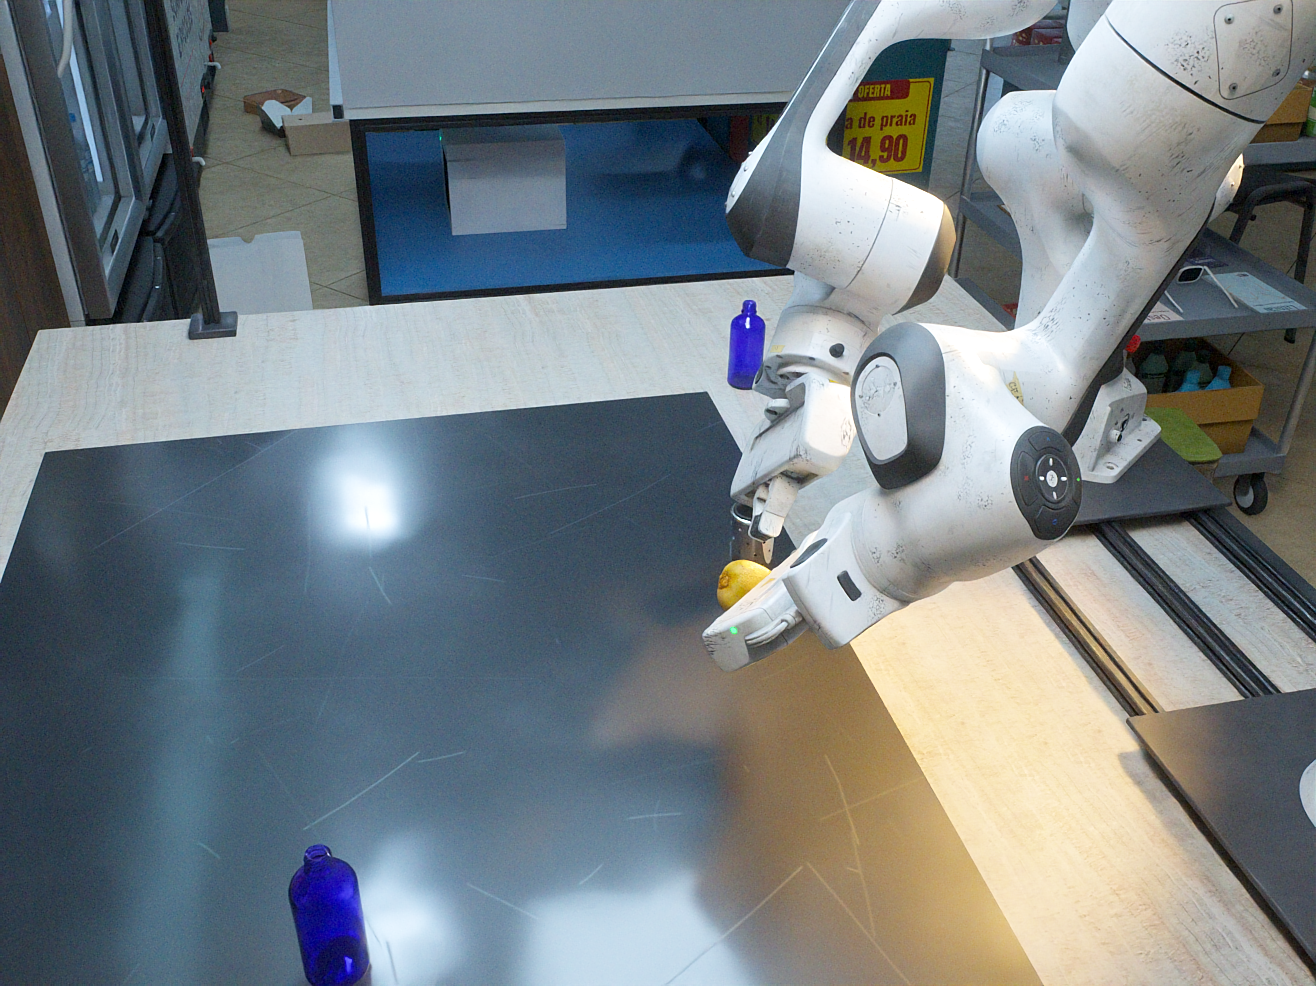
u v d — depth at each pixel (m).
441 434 1.479
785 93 3.256
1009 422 0.796
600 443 1.470
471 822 0.974
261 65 6.128
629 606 1.209
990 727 1.079
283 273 3.088
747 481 1.092
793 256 0.992
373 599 1.209
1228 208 3.369
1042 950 0.887
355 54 2.965
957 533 0.805
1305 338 3.736
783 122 0.974
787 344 1.054
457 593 1.220
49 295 2.518
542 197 3.655
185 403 1.530
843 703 1.099
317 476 1.394
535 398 1.562
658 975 0.861
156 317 2.965
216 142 5.087
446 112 3.089
